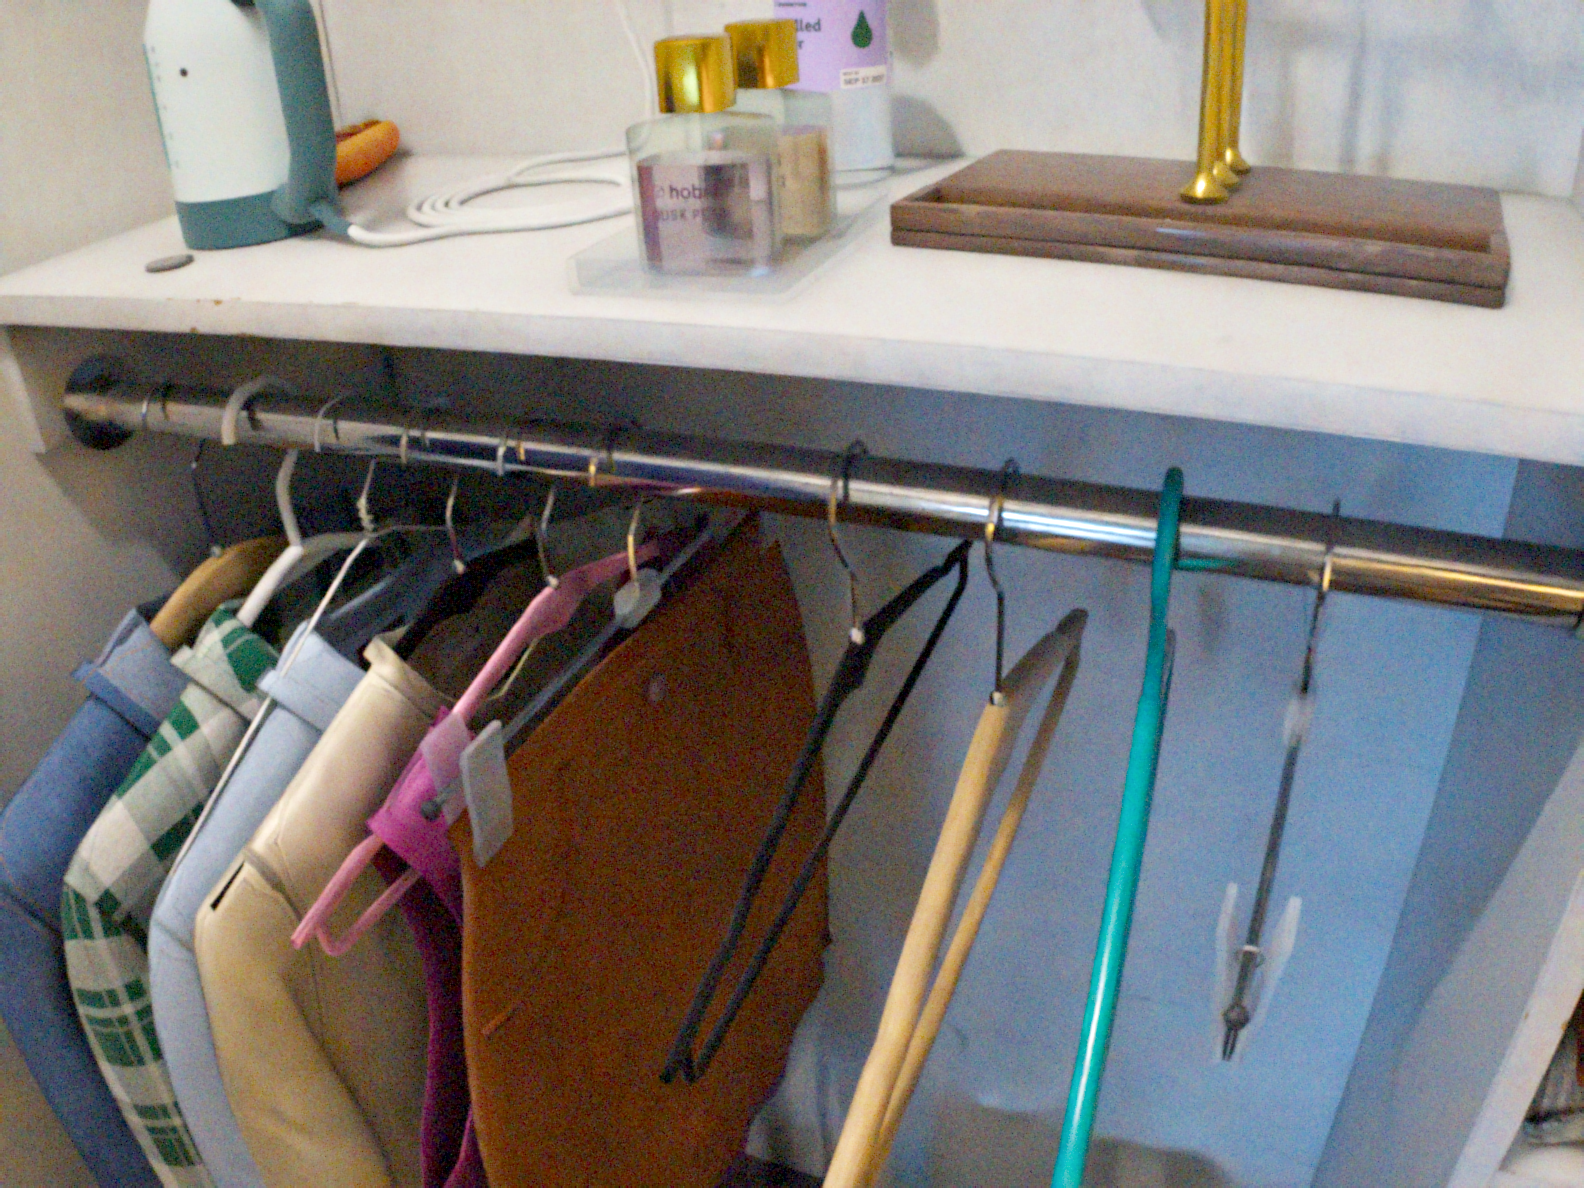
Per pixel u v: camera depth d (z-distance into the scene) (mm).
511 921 558
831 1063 1237
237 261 633
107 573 785
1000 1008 1098
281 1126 589
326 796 583
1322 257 464
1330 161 657
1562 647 517
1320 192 534
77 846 660
